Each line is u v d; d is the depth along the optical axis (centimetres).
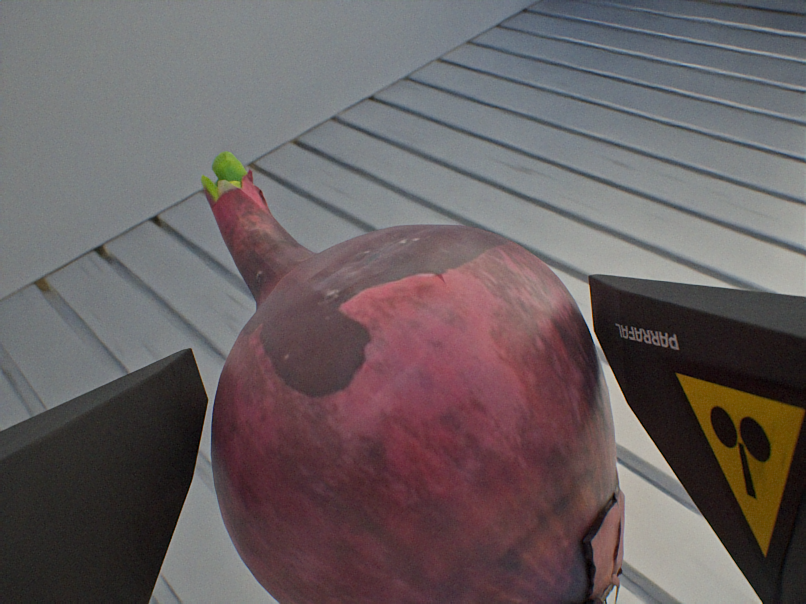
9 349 49.0
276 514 8.5
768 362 6.1
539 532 8.6
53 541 7.0
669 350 7.9
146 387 9.0
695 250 46.4
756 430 6.5
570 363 9.2
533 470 8.5
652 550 31.4
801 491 6.1
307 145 66.3
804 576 6.4
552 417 8.7
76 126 52.0
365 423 8.1
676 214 49.6
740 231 48.0
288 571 8.8
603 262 46.8
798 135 54.9
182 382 10.1
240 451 8.9
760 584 7.2
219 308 49.1
